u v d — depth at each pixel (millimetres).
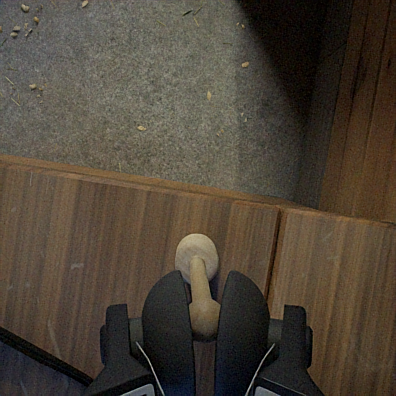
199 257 213
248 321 129
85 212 239
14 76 977
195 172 987
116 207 239
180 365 125
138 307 241
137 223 239
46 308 241
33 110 981
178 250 221
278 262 240
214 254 214
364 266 240
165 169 987
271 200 785
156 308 133
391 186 525
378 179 564
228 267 240
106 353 120
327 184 765
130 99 979
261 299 139
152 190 238
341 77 781
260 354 130
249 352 127
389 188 529
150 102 979
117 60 975
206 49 973
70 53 974
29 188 238
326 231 239
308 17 969
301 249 240
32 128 983
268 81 976
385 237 239
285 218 239
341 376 243
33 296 241
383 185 547
